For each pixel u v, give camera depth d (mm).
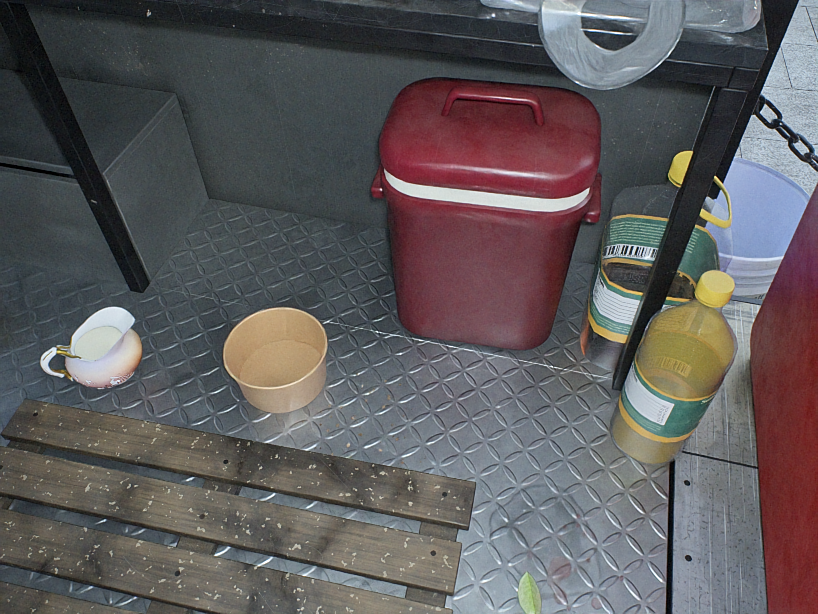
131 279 1134
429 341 1078
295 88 1077
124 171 1051
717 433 960
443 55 968
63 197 1043
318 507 899
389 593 825
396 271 1001
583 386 1017
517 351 1062
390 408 998
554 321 1100
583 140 822
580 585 827
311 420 987
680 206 744
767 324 912
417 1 672
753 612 803
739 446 946
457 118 854
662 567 839
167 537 876
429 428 975
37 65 842
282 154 1187
